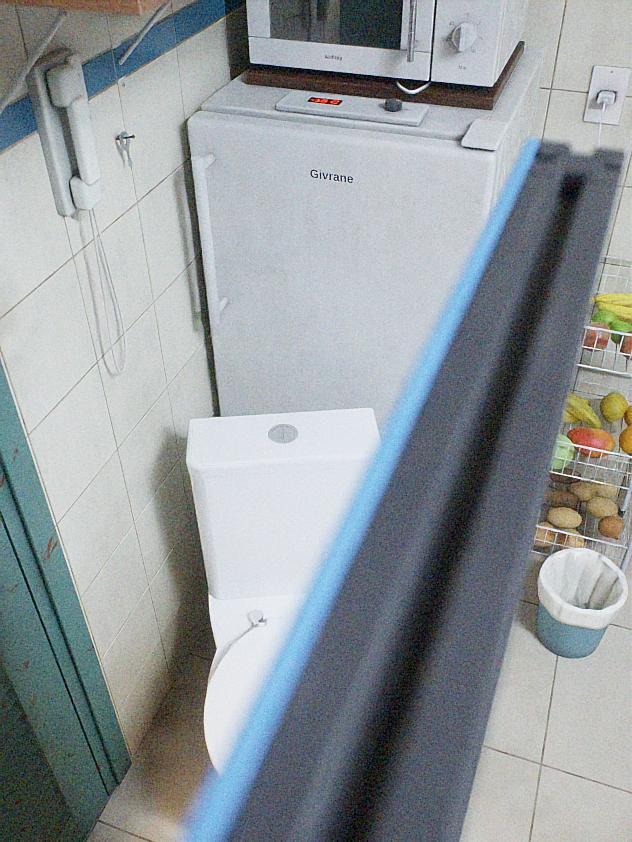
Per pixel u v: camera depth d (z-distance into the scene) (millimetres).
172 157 1473
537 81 1679
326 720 159
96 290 1329
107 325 1322
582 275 286
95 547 1508
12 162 1075
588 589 2096
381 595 181
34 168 1119
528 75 1569
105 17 1198
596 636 2002
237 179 1471
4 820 1443
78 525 1433
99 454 1450
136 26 1278
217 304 1600
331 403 1732
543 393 236
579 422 2329
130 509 1609
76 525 1426
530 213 323
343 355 1640
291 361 1697
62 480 1353
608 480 2352
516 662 2068
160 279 1527
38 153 1120
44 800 1556
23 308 1161
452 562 200
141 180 1389
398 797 147
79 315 1298
